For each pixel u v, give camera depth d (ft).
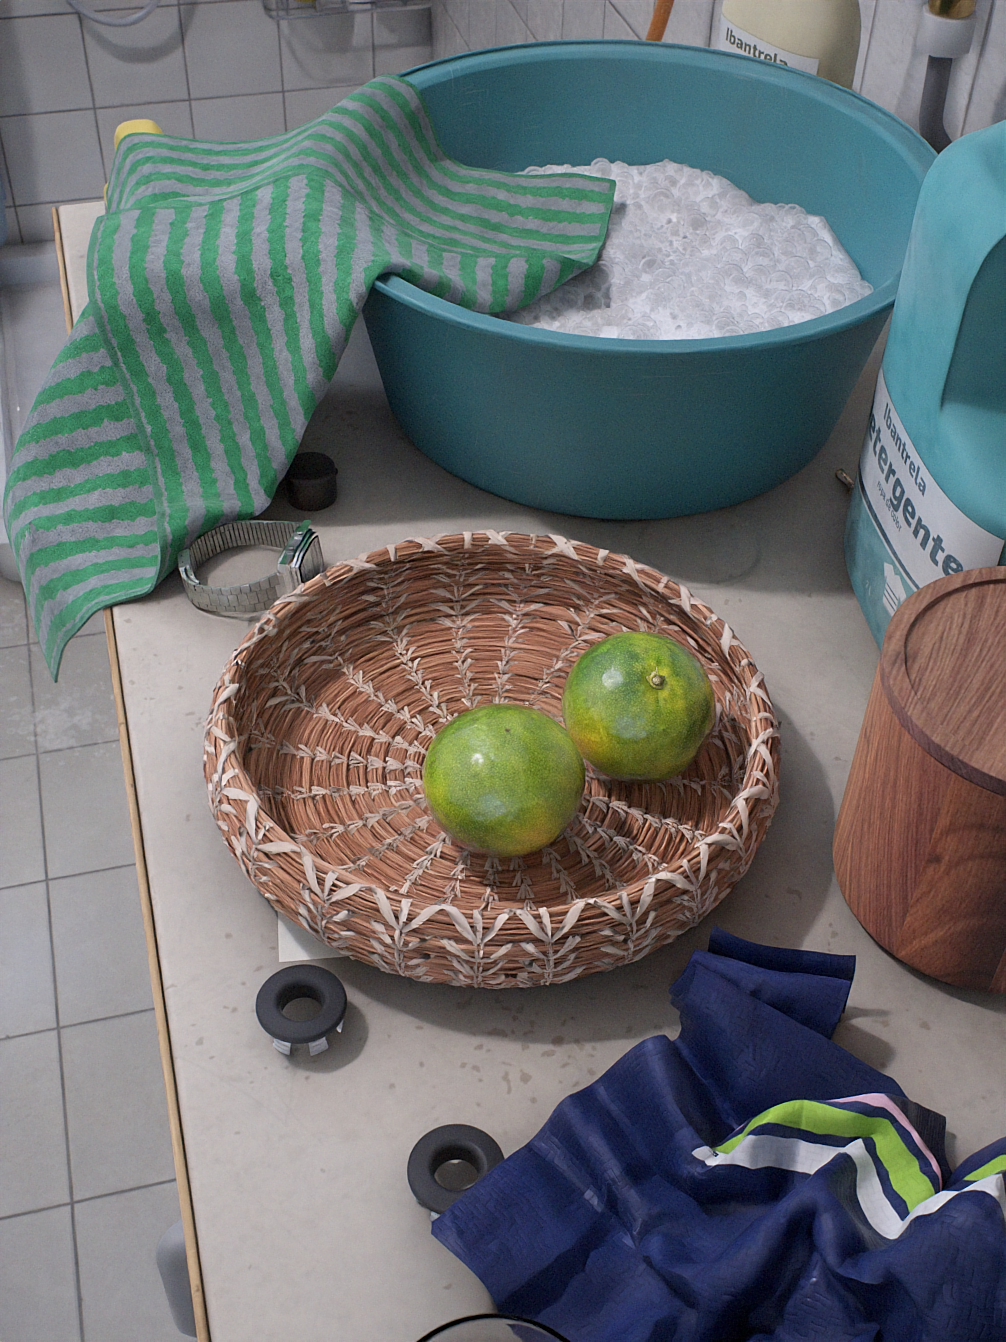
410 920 1.897
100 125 8.289
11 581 7.036
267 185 2.655
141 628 2.486
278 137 3.046
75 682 6.589
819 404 2.629
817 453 2.832
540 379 2.448
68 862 5.906
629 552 2.647
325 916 1.935
